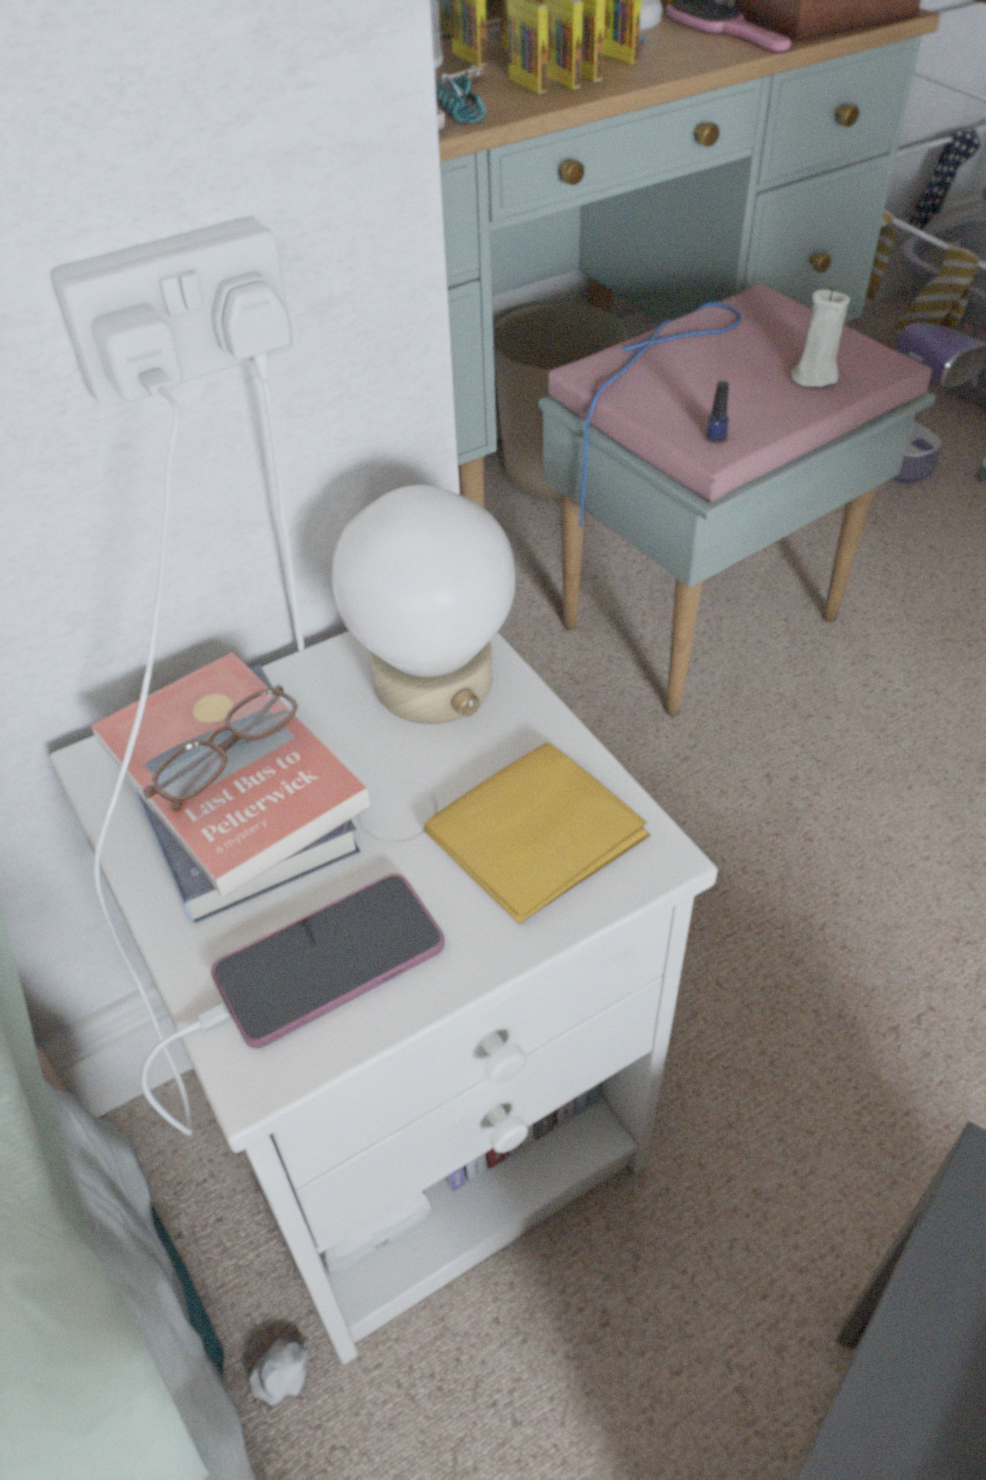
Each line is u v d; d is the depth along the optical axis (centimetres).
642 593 195.0
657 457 144.9
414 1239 115.6
